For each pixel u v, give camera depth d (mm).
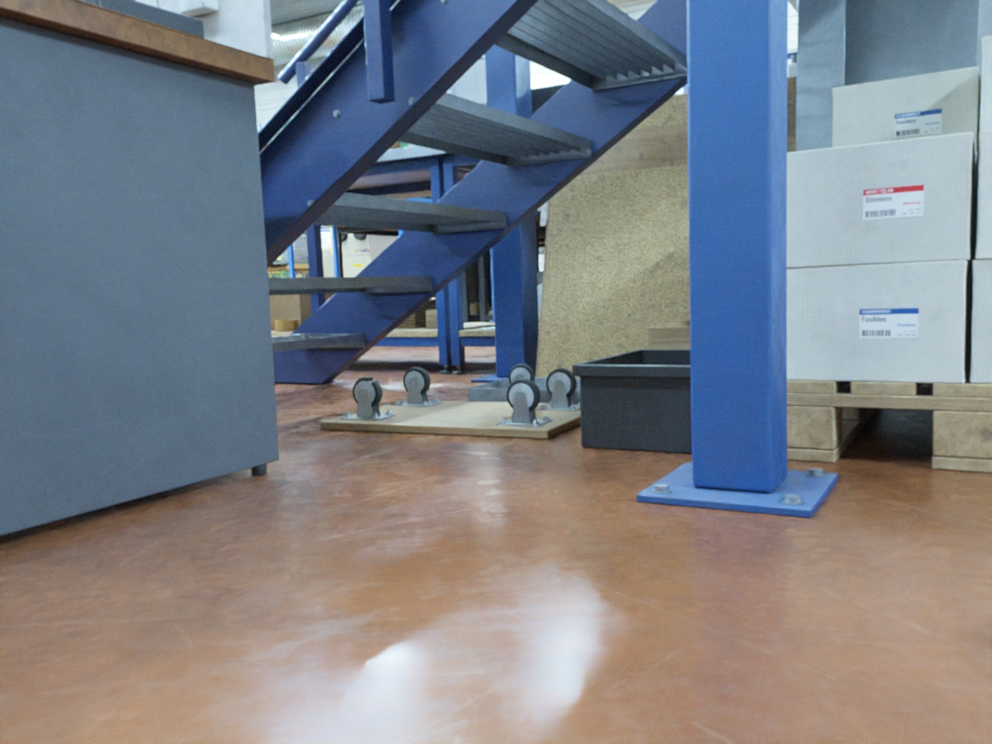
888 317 1485
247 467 1581
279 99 15427
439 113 1989
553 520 1233
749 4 1229
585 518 1238
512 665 768
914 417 2001
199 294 1479
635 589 946
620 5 12312
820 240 1526
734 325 1285
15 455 1208
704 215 1289
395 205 2222
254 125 1584
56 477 1261
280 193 2039
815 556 1038
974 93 1851
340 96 1927
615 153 2861
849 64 2537
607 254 2810
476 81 3263
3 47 1188
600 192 2850
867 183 1481
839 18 2340
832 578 961
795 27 11252
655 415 1691
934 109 1887
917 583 939
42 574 1083
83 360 1294
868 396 1507
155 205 1400
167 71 1418
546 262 2934
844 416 1862
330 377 3167
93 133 1304
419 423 2038
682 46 2421
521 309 3015
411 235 2915
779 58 1270
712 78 1264
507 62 2942
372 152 1863
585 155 2584
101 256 1317
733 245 1274
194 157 1466
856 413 1850
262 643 839
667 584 958
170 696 737
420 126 2107
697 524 1188
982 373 1432
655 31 2452
